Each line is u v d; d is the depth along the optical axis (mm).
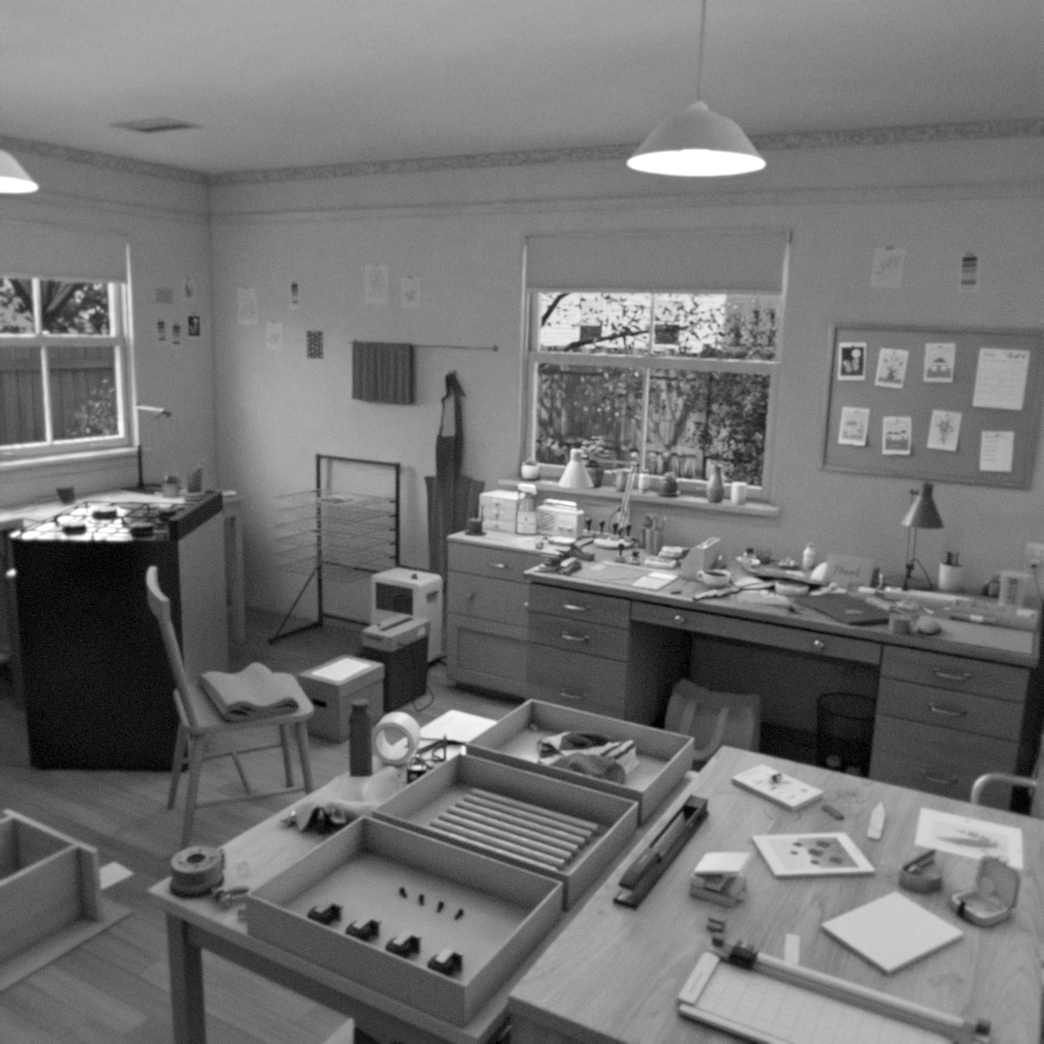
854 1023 1237
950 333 3637
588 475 4073
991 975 1356
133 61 2987
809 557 3932
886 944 1409
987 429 3626
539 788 1964
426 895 1647
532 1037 1299
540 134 3961
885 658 3146
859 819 1798
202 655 3747
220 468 5676
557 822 1872
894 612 3364
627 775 2095
